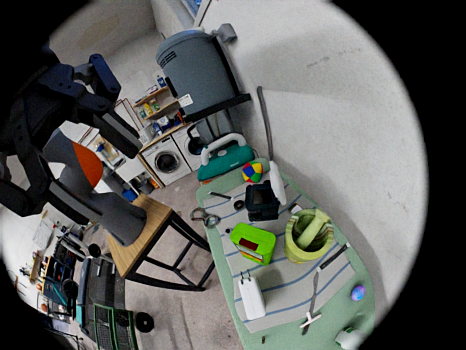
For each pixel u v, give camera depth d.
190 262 1.148
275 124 0.472
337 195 0.277
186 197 1.928
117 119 0.064
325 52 0.079
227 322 0.598
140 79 1.547
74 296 0.696
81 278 0.809
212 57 0.371
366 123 0.095
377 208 0.111
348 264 0.121
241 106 0.670
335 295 0.095
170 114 2.144
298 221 0.204
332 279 0.126
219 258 0.289
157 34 1.014
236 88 0.544
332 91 0.143
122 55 1.080
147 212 0.582
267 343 0.089
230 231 0.294
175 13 0.301
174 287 0.589
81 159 0.284
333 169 0.266
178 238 1.429
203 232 1.369
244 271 0.241
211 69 0.402
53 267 0.933
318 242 0.172
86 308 0.515
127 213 0.469
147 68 1.452
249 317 0.107
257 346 0.091
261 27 0.150
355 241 0.199
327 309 0.084
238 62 0.397
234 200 0.407
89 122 0.057
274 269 0.215
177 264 1.052
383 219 0.086
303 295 0.141
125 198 2.561
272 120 0.476
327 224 0.151
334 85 0.126
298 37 0.101
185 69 0.388
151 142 1.781
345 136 0.176
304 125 0.314
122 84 1.475
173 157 2.081
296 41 0.117
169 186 2.365
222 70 0.431
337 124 0.185
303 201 0.295
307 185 0.441
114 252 0.458
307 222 0.203
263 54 0.251
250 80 0.428
